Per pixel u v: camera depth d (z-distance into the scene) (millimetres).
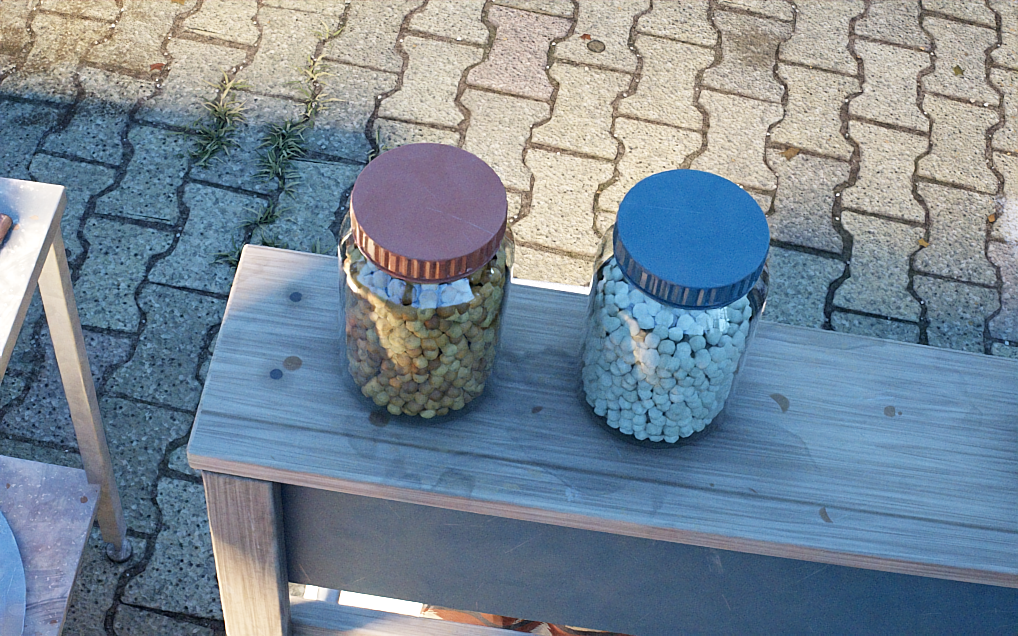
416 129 2955
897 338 2764
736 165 2964
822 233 2886
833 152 3004
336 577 1024
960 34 3228
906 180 2979
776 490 898
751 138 3007
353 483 886
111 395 2576
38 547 2162
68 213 2783
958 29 3236
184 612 2366
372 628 1086
